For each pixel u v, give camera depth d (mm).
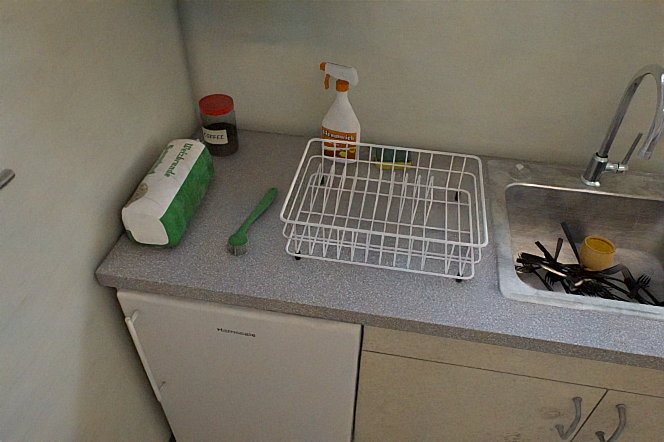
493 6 1170
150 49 1197
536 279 1305
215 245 1138
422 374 1174
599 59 1206
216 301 1061
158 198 1068
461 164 1394
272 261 1103
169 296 1107
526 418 1218
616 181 1342
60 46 892
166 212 1058
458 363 1122
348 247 1140
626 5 1121
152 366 1291
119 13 1055
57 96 900
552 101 1293
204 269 1082
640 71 1106
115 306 1187
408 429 1353
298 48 1319
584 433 1217
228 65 1387
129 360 1289
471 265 1104
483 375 1135
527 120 1339
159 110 1278
